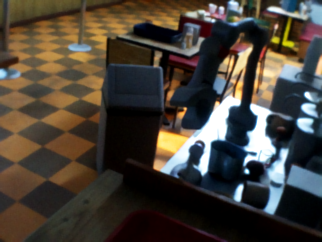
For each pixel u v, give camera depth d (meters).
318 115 1.302
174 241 0.683
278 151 1.523
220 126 1.654
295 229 0.692
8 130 3.053
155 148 2.456
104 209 0.754
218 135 1.553
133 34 3.393
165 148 3.166
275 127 1.655
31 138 3.001
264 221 0.718
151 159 2.489
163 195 0.808
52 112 3.446
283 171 1.389
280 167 1.412
